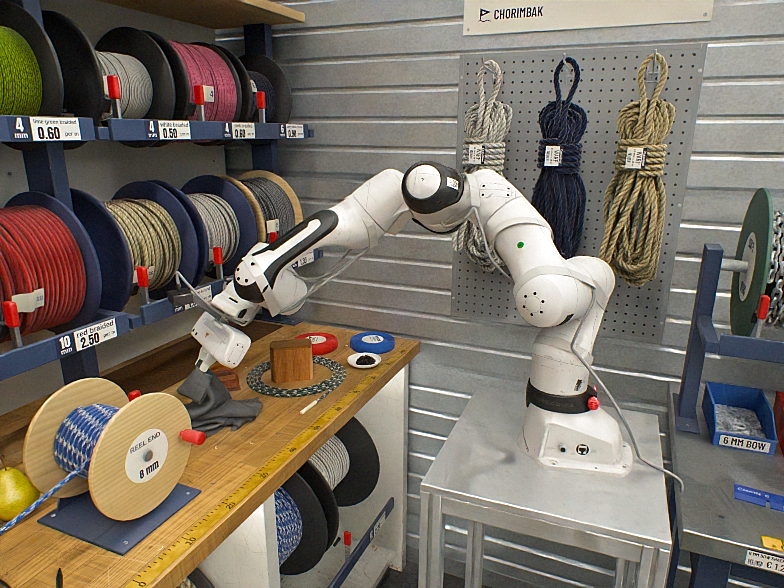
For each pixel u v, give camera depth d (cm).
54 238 109.1
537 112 148.0
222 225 153.3
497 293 165.6
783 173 132.9
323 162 180.0
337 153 177.2
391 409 187.8
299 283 122.3
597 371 163.0
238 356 120.3
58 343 101.7
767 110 130.9
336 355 168.5
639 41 137.3
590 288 100.6
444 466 107.7
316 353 168.0
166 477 98.2
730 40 130.5
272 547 119.9
